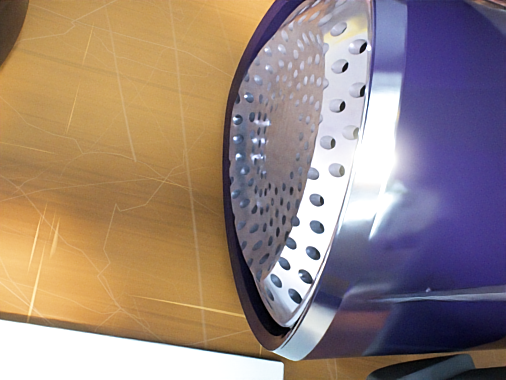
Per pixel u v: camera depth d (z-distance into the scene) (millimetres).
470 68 89
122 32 134
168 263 122
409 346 103
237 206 117
